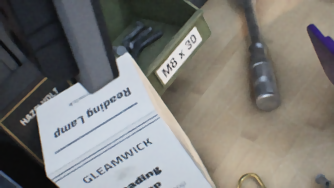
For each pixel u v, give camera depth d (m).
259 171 0.502
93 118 0.407
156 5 0.583
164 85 0.519
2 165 0.557
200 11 0.531
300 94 0.551
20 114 0.484
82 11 0.086
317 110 0.526
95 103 0.420
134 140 0.394
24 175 0.581
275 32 0.640
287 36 0.626
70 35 0.089
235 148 0.535
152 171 0.421
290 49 0.607
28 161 0.581
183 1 0.538
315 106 0.531
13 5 0.080
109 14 0.609
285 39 0.623
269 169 0.499
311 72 0.567
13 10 0.081
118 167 0.404
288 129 0.524
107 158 0.394
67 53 0.094
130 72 0.430
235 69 0.622
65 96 0.444
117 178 0.410
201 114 0.590
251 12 0.653
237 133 0.548
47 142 0.409
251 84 0.592
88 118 0.409
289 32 0.630
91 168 0.394
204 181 0.454
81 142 0.392
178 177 0.438
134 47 0.569
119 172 0.407
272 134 0.528
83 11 0.086
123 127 0.385
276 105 0.546
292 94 0.556
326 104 0.527
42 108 0.445
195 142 0.563
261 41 0.604
